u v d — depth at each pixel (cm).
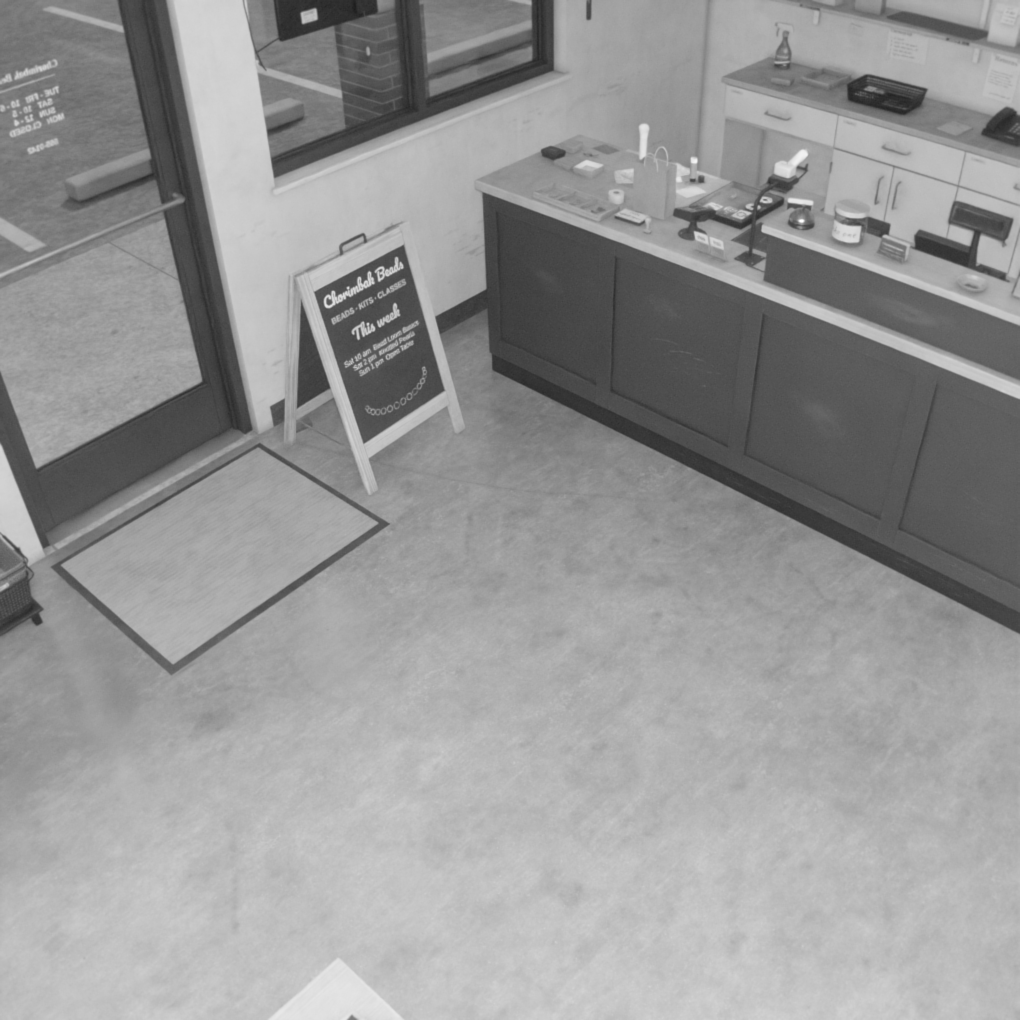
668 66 551.7
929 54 486.9
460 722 332.8
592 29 495.1
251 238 403.9
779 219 344.0
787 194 570.2
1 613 352.5
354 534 400.0
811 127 501.4
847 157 496.4
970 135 461.0
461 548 394.1
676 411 416.6
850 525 382.3
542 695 340.5
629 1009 261.4
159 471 432.0
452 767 319.8
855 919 278.0
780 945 273.2
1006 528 337.9
